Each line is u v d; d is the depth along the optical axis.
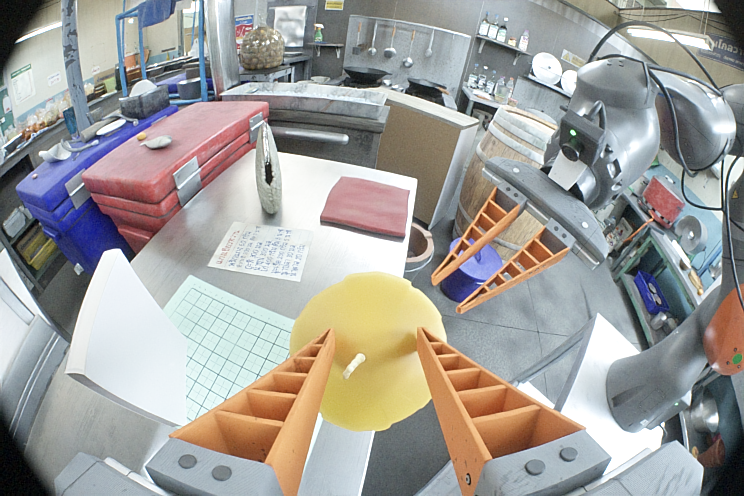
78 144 0.527
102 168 0.420
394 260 0.487
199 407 0.243
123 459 0.150
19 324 0.169
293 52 2.326
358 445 0.256
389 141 1.682
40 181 0.345
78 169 0.425
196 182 0.557
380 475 0.758
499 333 1.312
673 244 1.308
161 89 0.699
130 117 0.662
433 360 0.098
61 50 1.347
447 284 1.414
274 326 0.353
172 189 0.473
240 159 0.686
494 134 1.258
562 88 2.117
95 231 0.561
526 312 1.439
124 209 0.470
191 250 0.424
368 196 0.612
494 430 0.056
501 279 0.186
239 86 1.012
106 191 0.419
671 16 0.908
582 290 1.647
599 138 0.136
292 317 0.371
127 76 1.282
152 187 0.411
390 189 0.640
